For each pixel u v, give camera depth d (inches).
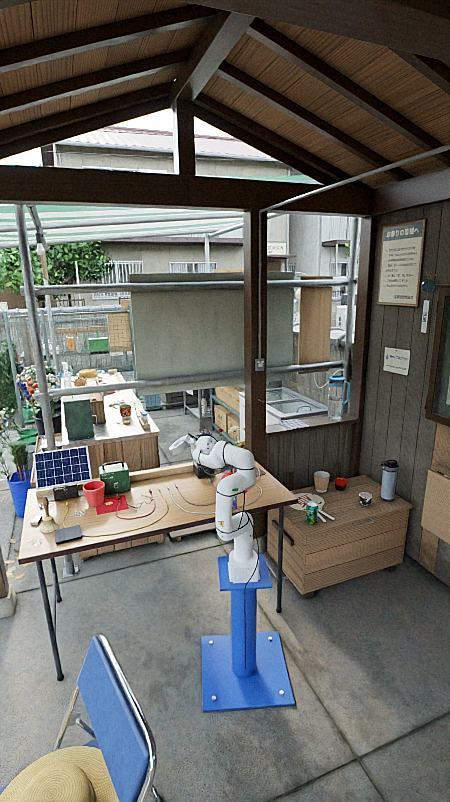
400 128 72.48
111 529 73.66
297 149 93.59
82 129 79.97
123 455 105.97
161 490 87.38
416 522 99.46
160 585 100.31
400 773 59.63
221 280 103.45
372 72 63.45
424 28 25.40
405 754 62.16
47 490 85.17
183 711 69.90
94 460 103.59
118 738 38.75
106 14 51.06
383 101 69.43
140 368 101.80
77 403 101.02
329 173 98.35
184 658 80.23
